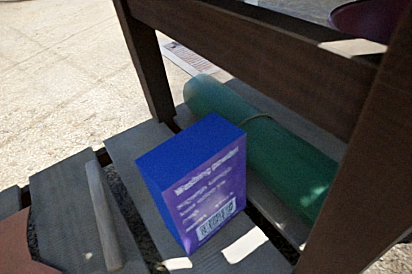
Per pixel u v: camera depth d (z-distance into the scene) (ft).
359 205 0.612
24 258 1.453
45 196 1.820
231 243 1.407
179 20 1.075
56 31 6.644
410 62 0.376
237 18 0.751
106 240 1.380
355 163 0.564
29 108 3.926
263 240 1.397
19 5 9.824
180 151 1.056
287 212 1.497
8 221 1.649
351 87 0.539
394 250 1.804
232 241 1.414
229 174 1.188
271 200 1.566
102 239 1.389
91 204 1.720
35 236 2.273
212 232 1.413
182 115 2.295
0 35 7.134
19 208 1.786
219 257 1.362
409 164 0.451
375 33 2.659
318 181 1.241
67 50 5.472
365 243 0.654
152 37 1.776
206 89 1.960
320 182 1.292
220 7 0.809
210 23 0.886
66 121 3.520
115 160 1.992
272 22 0.670
